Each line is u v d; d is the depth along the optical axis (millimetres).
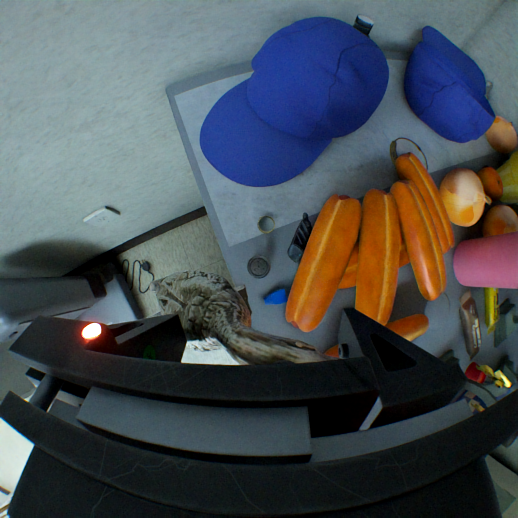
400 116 281
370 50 166
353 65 170
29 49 95
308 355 63
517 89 176
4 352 437
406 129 280
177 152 478
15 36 66
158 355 72
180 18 170
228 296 99
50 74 147
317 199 270
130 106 284
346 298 267
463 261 246
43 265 657
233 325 75
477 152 286
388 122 280
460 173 218
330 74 174
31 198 331
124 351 53
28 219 381
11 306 365
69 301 611
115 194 519
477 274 221
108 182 454
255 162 256
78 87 194
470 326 250
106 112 268
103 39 149
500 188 238
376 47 170
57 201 400
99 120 275
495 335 266
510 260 161
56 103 193
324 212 229
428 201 243
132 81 238
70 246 653
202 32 204
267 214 268
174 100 273
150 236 973
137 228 820
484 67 226
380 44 279
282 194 269
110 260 990
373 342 74
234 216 267
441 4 139
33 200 340
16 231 383
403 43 271
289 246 261
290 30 169
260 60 195
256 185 267
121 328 70
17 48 81
